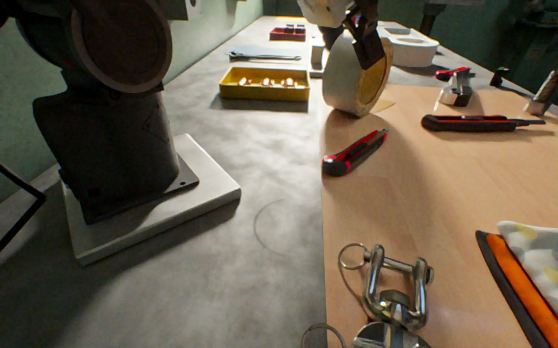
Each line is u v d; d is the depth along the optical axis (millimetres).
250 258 201
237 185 250
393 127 385
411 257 203
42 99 184
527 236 192
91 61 150
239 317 166
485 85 568
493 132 381
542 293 167
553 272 172
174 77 555
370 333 144
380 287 182
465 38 2076
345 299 175
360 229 225
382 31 1043
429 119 380
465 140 359
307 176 286
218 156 313
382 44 353
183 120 388
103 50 152
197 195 237
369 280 171
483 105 467
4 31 237
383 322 150
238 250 206
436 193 266
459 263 200
